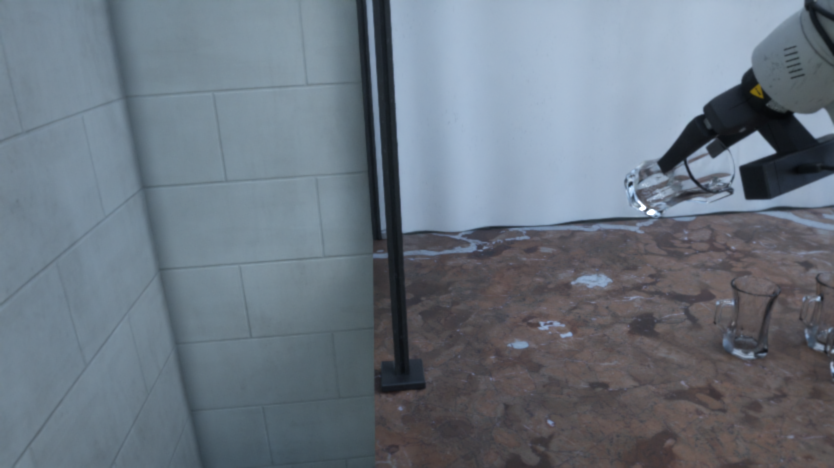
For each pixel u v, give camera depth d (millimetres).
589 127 1334
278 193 1348
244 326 1453
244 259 1394
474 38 1245
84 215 1021
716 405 730
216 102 1265
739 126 496
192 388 1497
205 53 1229
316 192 1357
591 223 1382
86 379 980
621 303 1000
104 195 1107
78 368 956
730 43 1286
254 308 1439
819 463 623
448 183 1328
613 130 1341
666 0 1236
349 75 1276
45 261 882
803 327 895
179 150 1291
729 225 1332
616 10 1246
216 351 1468
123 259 1175
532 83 1277
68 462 895
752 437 670
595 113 1324
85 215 1024
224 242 1374
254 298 1430
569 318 960
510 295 1047
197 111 1267
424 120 1290
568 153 1345
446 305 1021
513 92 1283
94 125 1082
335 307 1461
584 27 1257
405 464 659
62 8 979
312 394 1540
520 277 1117
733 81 1318
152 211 1331
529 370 825
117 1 1175
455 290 1076
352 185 1361
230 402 1523
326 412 1564
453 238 1325
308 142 1316
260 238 1380
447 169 1318
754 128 562
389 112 688
